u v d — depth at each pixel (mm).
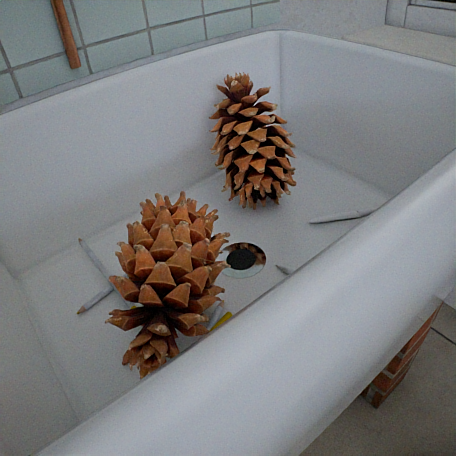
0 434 145
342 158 638
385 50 488
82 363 404
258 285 475
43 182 476
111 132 506
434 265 311
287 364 186
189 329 371
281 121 557
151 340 335
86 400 370
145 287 335
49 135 451
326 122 626
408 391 775
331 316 193
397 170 558
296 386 215
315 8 695
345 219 558
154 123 544
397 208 225
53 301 477
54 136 456
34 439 183
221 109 558
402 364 647
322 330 195
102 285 494
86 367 400
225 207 602
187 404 148
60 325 447
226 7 570
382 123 539
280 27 665
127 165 549
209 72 561
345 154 628
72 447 132
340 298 189
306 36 574
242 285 477
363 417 744
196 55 535
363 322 241
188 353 163
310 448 707
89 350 417
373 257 203
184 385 150
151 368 337
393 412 744
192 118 584
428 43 714
